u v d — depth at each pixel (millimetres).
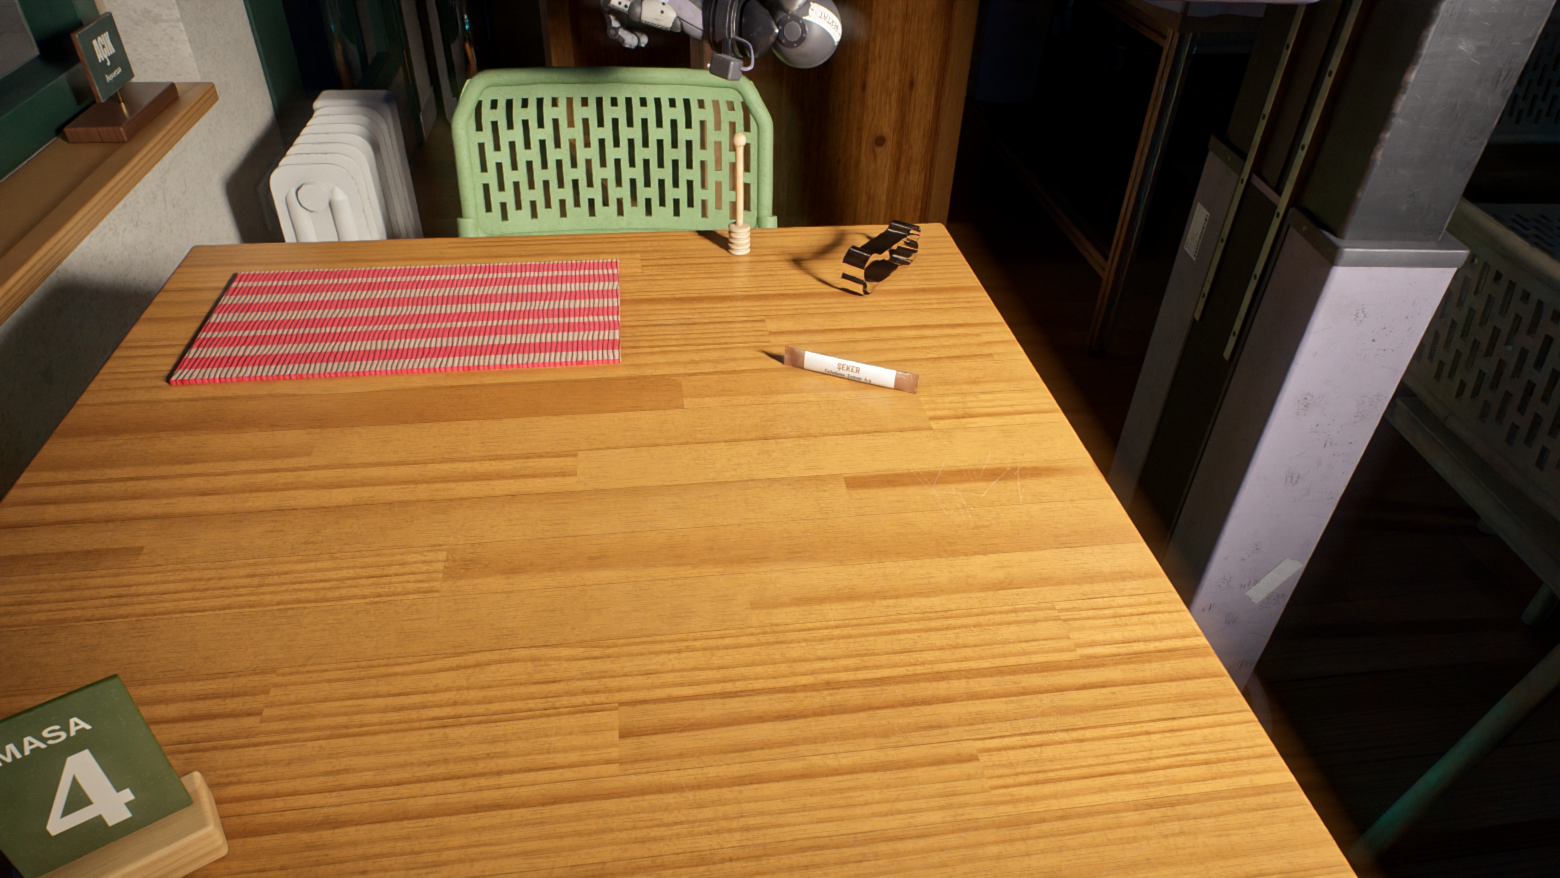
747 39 898
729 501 613
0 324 983
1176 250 2645
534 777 452
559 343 748
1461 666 1500
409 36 2987
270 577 548
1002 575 569
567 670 503
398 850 422
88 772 374
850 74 2048
